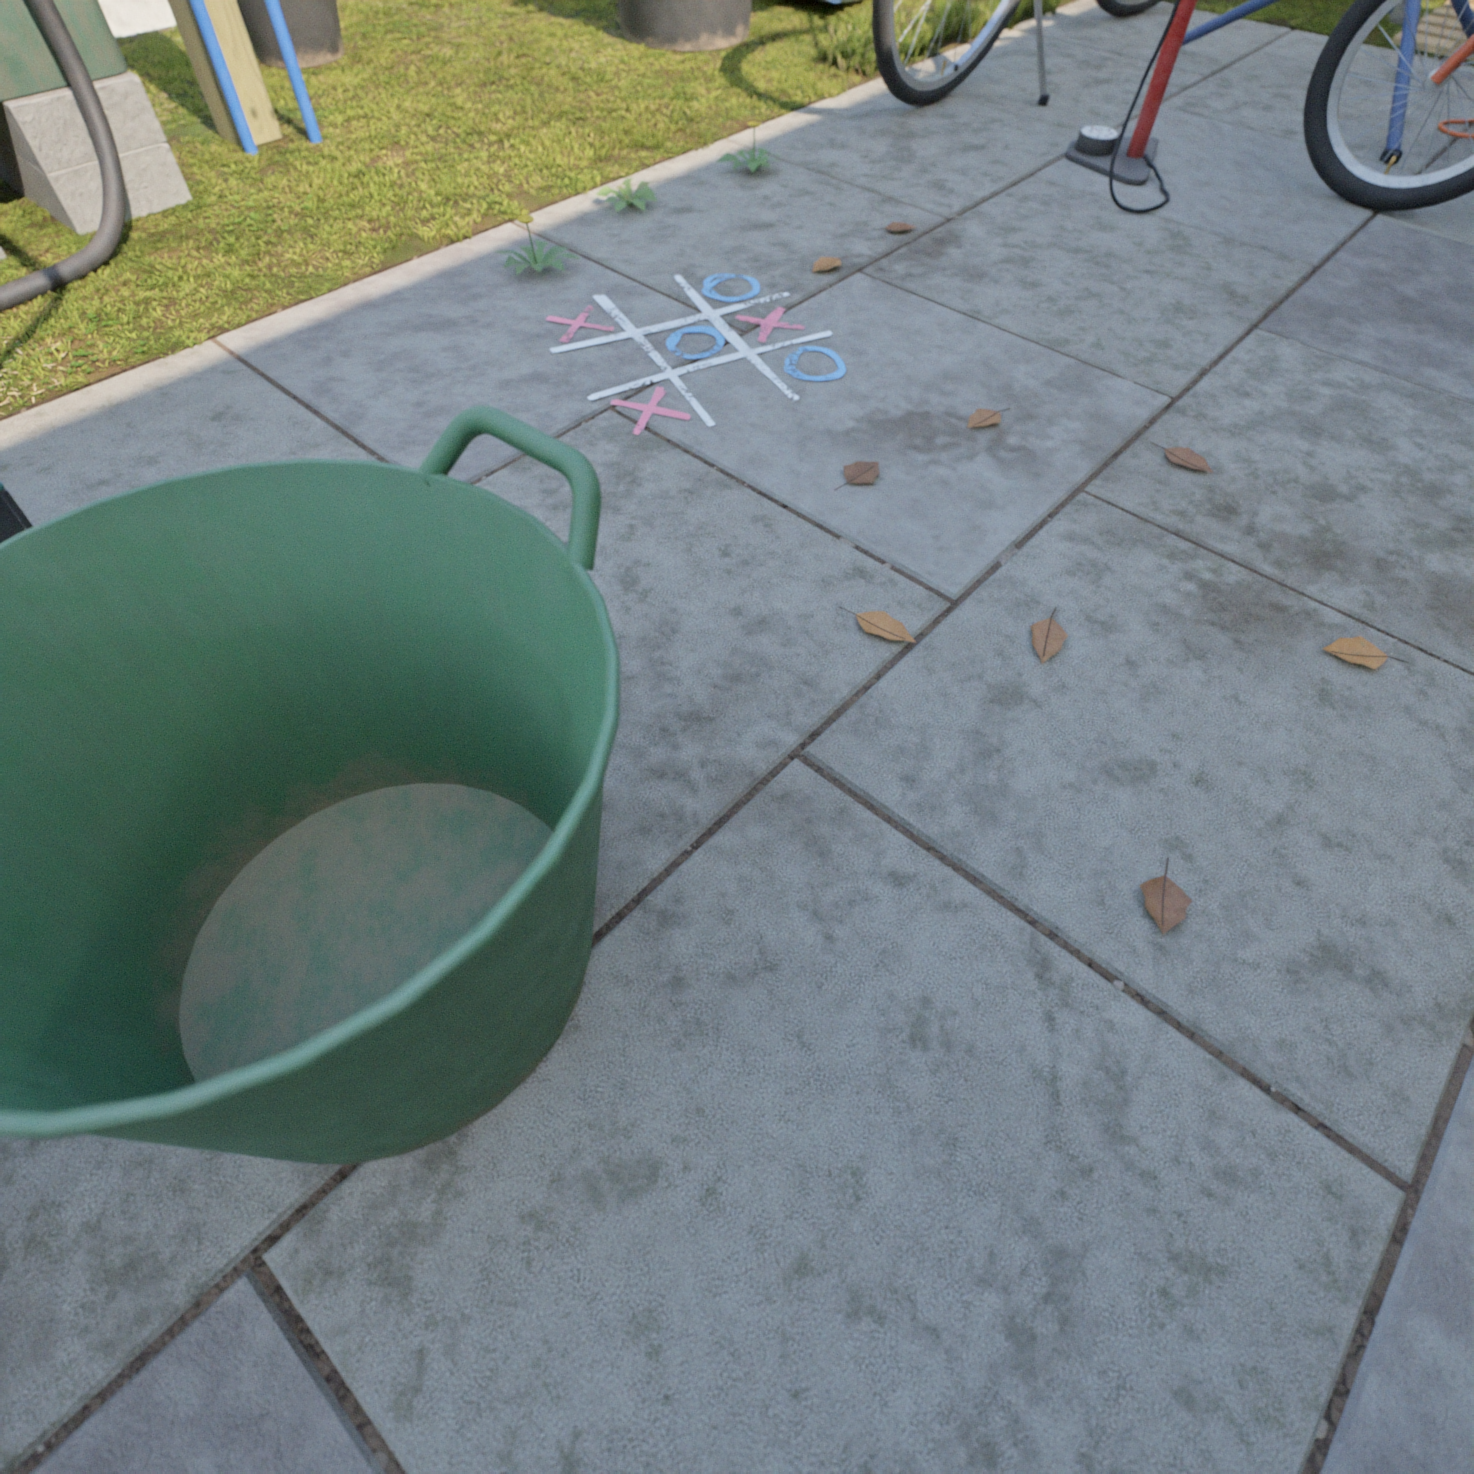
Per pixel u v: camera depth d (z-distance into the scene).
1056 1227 0.621
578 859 0.496
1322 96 1.667
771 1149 0.650
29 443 1.182
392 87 2.078
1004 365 1.342
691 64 2.203
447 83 2.099
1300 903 0.782
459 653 0.716
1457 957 0.752
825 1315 0.587
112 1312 0.582
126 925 0.667
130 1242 0.607
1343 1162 0.650
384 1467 0.539
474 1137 0.652
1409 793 0.858
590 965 0.736
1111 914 0.772
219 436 1.198
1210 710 0.919
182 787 0.707
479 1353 0.571
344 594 0.686
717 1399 0.558
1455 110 2.091
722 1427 0.550
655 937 0.753
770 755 0.876
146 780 0.678
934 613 1.005
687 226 1.630
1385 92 2.165
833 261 1.541
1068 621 0.998
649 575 1.037
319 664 0.726
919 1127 0.661
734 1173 0.639
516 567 0.612
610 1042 0.697
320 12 2.093
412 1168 0.638
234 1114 0.397
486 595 0.655
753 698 0.922
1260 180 1.806
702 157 1.839
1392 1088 0.684
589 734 0.614
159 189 1.616
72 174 1.512
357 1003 0.708
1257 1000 0.726
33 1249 0.604
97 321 1.378
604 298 1.449
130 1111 0.346
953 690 0.931
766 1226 0.619
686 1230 0.616
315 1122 0.464
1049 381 1.315
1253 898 0.784
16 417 1.219
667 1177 0.637
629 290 1.474
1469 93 2.168
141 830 0.682
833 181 1.772
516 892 0.407
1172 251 1.596
